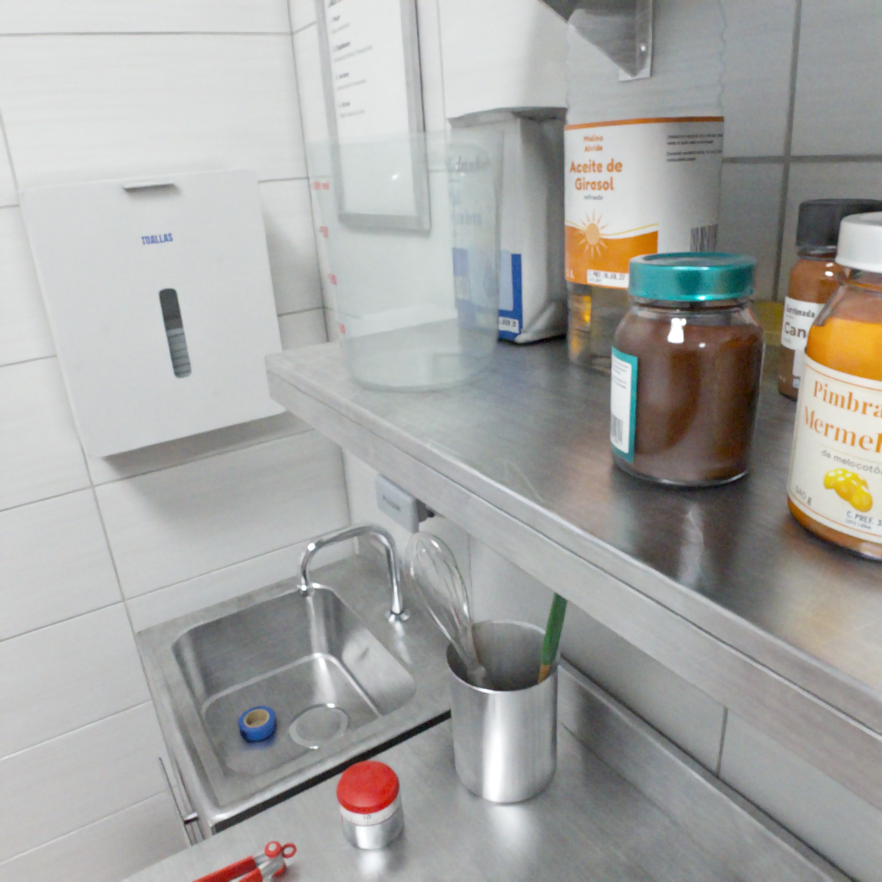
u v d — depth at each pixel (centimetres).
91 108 89.2
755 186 46.2
